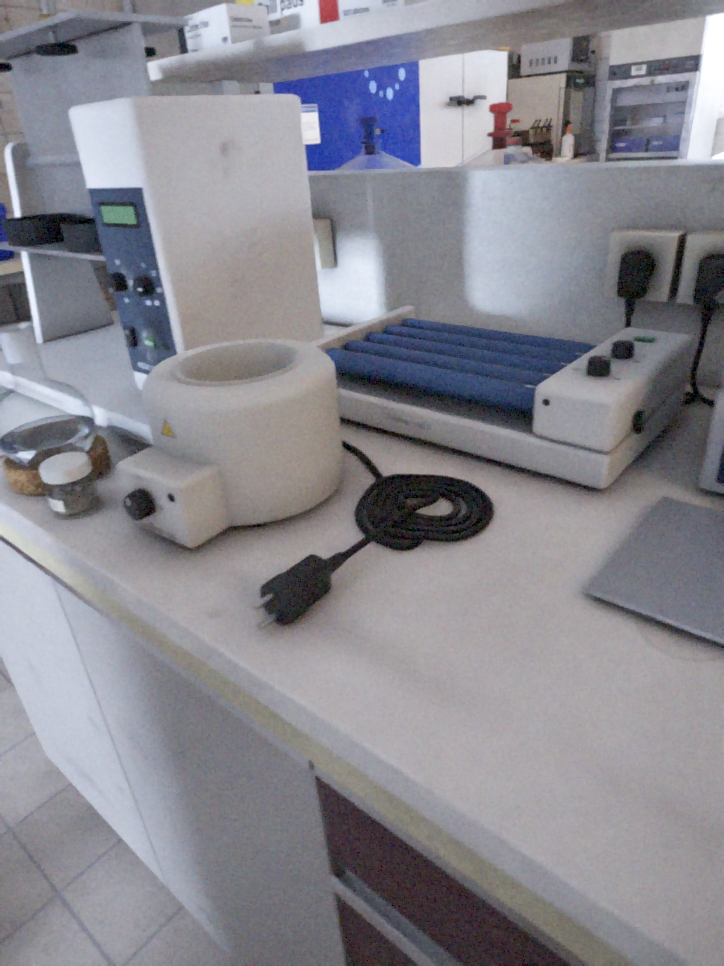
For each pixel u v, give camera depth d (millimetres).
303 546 571
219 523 577
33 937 1147
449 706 403
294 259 830
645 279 777
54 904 1195
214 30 1012
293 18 1079
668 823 327
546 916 352
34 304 1073
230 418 538
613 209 825
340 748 403
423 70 3516
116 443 801
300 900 670
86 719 975
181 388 557
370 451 732
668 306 830
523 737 379
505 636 454
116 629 699
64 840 1305
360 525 584
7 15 2625
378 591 508
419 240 1031
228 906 879
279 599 468
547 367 705
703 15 835
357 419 782
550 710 395
